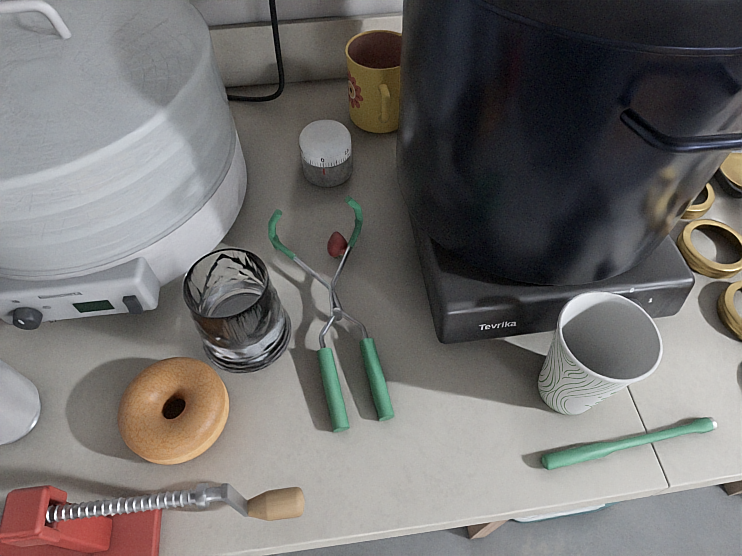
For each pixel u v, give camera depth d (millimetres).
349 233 586
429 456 444
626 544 1182
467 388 479
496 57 300
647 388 479
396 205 610
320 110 711
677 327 516
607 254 412
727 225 573
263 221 596
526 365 493
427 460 442
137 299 482
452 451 446
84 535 356
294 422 461
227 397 456
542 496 425
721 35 253
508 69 300
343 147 587
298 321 520
